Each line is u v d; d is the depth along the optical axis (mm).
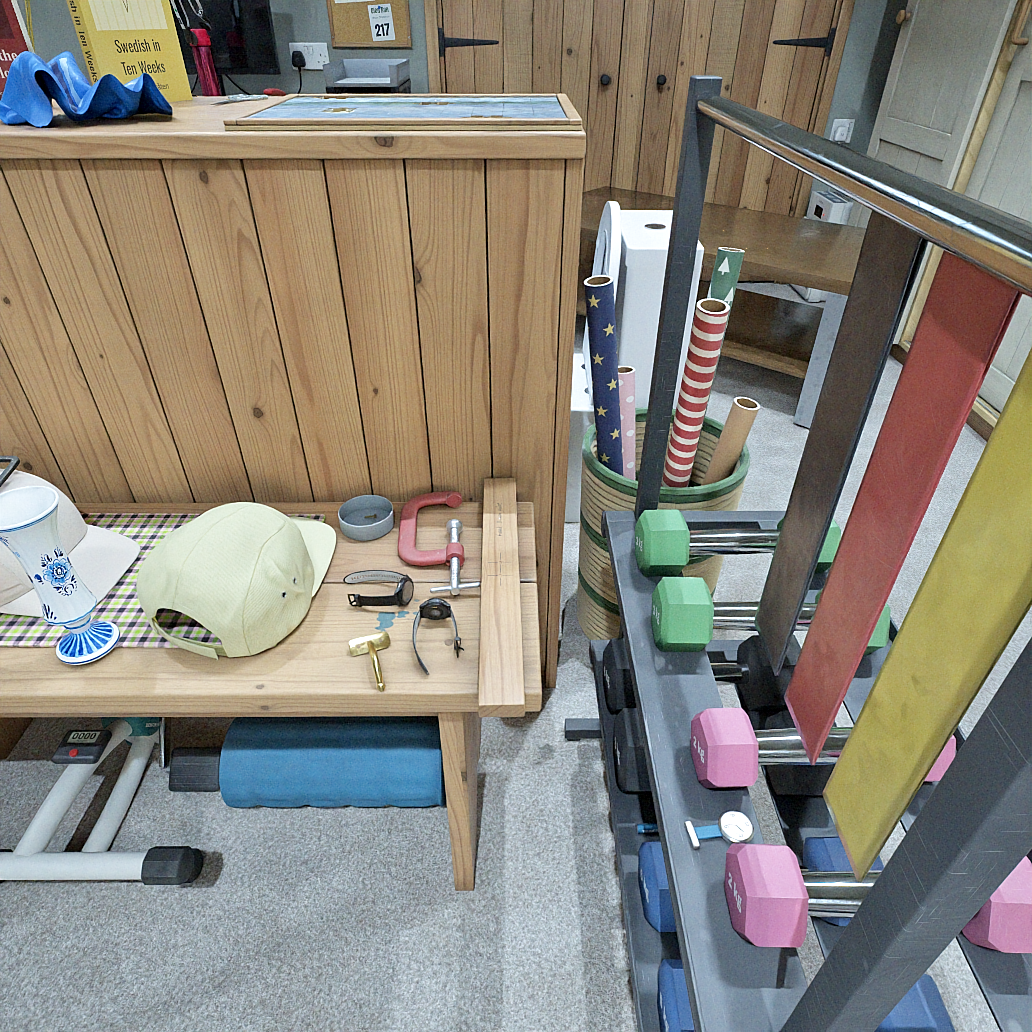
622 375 1192
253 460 984
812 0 2557
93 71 876
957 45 2074
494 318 862
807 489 409
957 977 899
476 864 1018
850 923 335
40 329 868
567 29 2607
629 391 1207
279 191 774
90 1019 862
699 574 1210
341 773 1016
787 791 825
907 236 304
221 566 698
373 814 1082
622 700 912
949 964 912
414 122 726
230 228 797
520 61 2666
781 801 858
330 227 797
